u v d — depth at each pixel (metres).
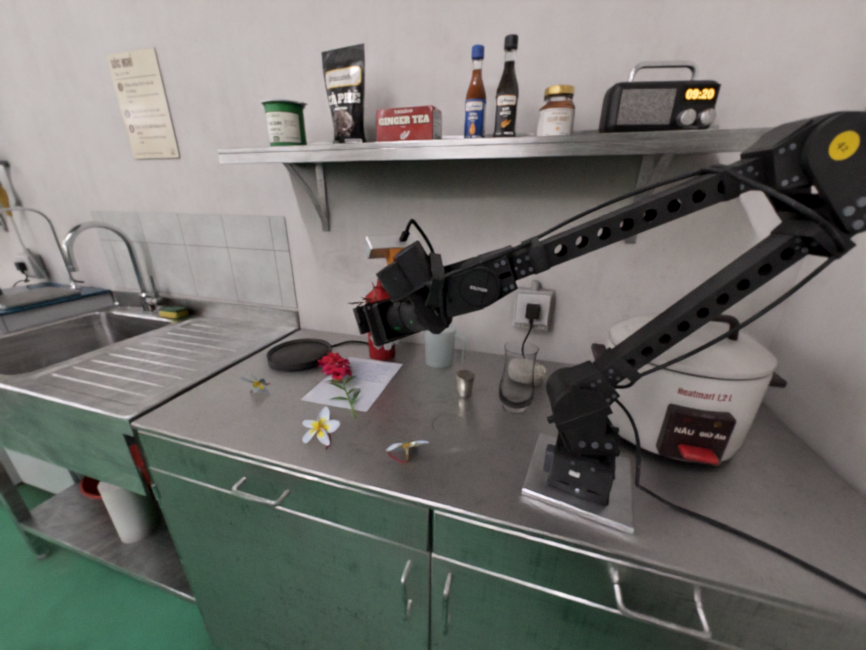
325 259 1.122
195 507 0.760
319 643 0.807
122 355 1.026
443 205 0.951
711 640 0.472
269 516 0.686
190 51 1.014
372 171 0.977
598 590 0.497
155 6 0.999
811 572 0.441
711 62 0.695
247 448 0.649
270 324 1.266
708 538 0.484
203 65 1.017
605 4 0.712
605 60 0.743
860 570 0.444
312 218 1.085
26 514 1.249
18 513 1.228
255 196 1.118
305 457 0.628
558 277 0.926
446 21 0.803
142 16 1.021
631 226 0.448
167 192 1.220
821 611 0.406
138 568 1.088
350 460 0.622
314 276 1.157
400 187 0.969
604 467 0.504
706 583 0.439
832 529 0.499
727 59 0.687
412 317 0.478
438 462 0.618
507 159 0.865
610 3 0.710
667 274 0.848
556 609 0.537
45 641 1.074
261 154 0.798
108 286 1.492
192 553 0.842
